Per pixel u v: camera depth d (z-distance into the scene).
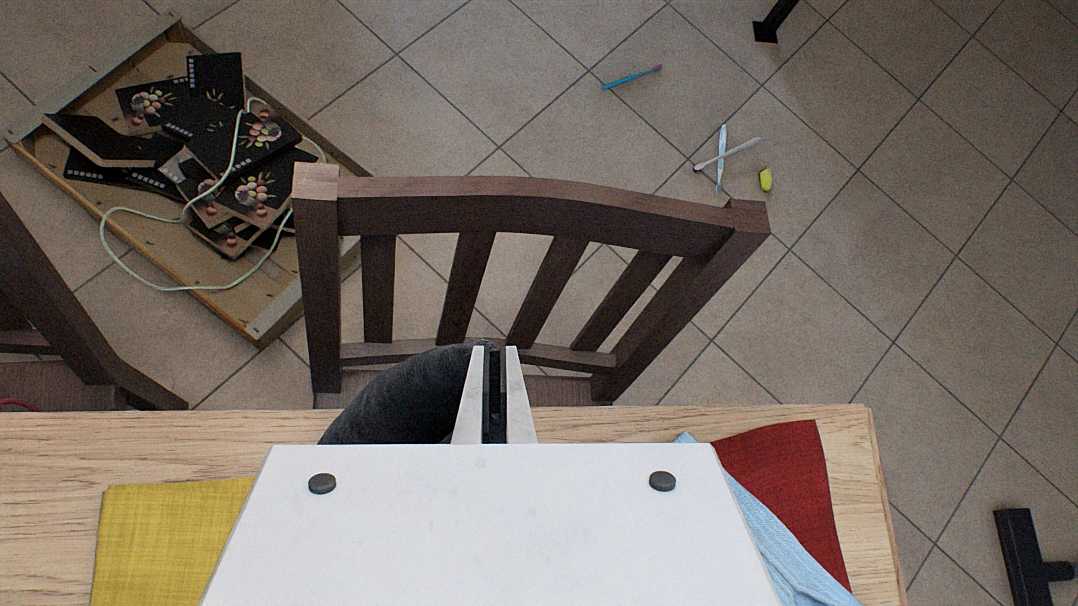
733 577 0.156
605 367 1.006
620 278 0.838
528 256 1.664
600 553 0.161
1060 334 1.892
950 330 1.829
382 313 0.878
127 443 0.696
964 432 1.749
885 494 0.860
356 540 0.163
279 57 1.692
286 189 1.438
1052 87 2.158
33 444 0.680
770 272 1.777
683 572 0.157
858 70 2.028
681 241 0.735
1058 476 1.763
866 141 1.958
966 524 1.677
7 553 0.651
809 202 1.862
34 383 0.968
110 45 1.620
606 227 0.721
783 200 1.848
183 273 1.496
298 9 1.740
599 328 0.941
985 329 1.850
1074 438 1.805
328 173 0.637
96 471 0.684
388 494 0.176
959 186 1.974
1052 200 2.025
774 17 1.927
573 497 0.177
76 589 0.653
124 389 1.025
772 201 1.840
